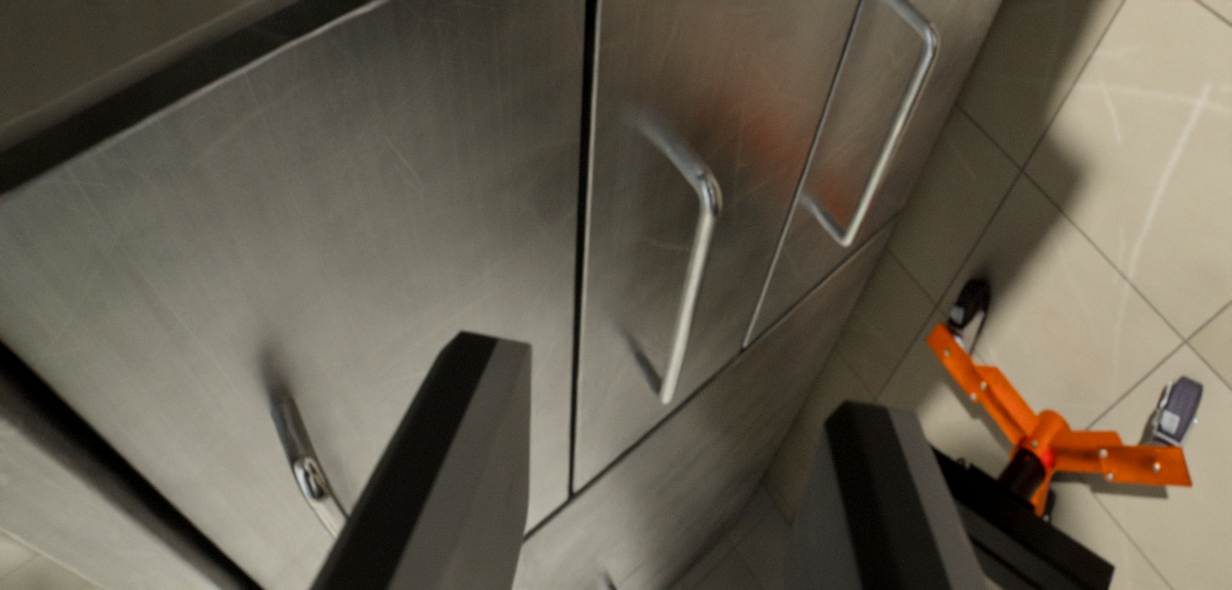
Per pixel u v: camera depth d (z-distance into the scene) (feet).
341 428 1.019
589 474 1.970
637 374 1.736
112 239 0.584
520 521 0.228
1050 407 2.826
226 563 1.042
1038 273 2.651
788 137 1.486
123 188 0.564
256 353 0.804
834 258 2.378
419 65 0.721
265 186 0.675
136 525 0.755
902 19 1.474
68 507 0.663
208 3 0.611
